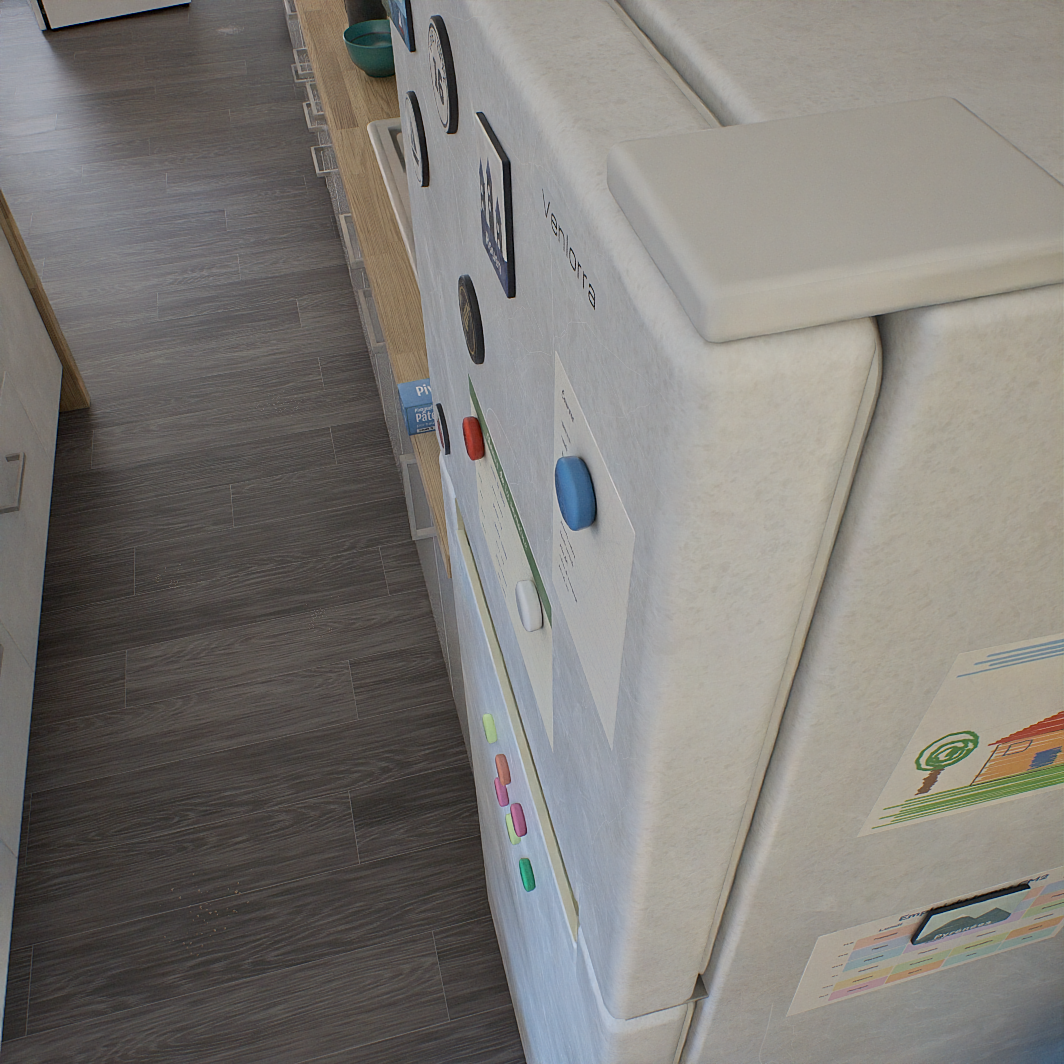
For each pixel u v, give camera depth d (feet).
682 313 0.857
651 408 0.926
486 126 1.382
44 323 8.308
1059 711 1.452
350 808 6.288
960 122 0.960
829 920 1.854
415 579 7.545
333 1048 5.348
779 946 1.888
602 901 1.753
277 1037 5.391
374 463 8.413
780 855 1.575
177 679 6.972
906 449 0.950
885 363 0.925
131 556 7.756
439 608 5.892
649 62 1.197
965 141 0.934
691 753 1.266
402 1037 5.379
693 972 1.879
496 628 2.550
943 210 0.852
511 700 2.726
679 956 1.789
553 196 1.126
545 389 1.375
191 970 5.636
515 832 2.807
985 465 0.996
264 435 8.677
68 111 13.019
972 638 1.237
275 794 6.363
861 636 1.168
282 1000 5.518
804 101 1.114
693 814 1.393
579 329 1.129
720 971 1.928
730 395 0.841
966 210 0.851
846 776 1.429
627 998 1.887
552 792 2.114
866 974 2.163
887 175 0.894
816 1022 2.345
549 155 1.111
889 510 1.009
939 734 1.406
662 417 0.900
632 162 0.921
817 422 0.891
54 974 5.636
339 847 6.114
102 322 9.849
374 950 5.692
